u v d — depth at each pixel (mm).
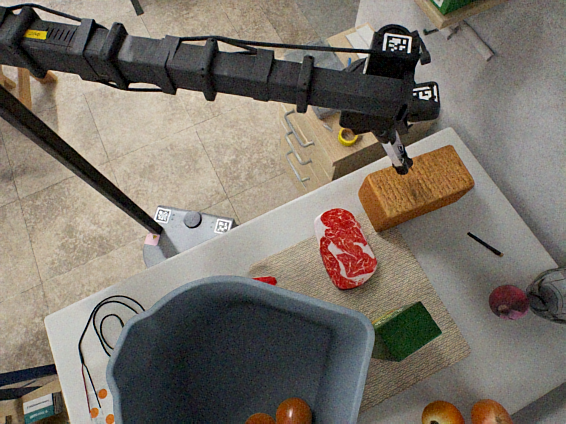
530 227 902
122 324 771
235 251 826
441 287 790
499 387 723
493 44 770
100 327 771
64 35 412
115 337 768
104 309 787
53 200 1683
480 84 850
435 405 668
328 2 2063
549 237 860
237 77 394
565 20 620
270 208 1651
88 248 1603
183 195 1680
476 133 931
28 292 1543
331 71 396
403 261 807
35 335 1483
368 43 1068
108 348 761
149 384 576
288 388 722
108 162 1744
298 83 382
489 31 765
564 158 735
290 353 743
